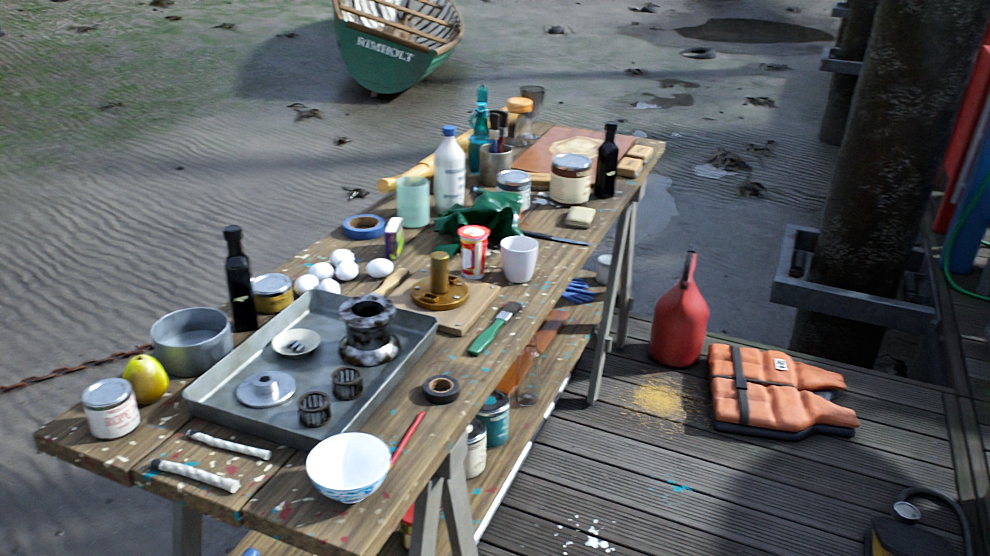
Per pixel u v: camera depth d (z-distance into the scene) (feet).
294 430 4.075
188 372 4.452
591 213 6.589
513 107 8.051
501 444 6.586
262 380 4.359
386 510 3.610
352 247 6.040
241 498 3.651
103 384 4.021
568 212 6.580
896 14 10.000
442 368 4.635
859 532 7.008
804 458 7.899
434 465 3.981
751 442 8.079
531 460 7.731
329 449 3.754
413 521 4.307
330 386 4.423
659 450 7.916
